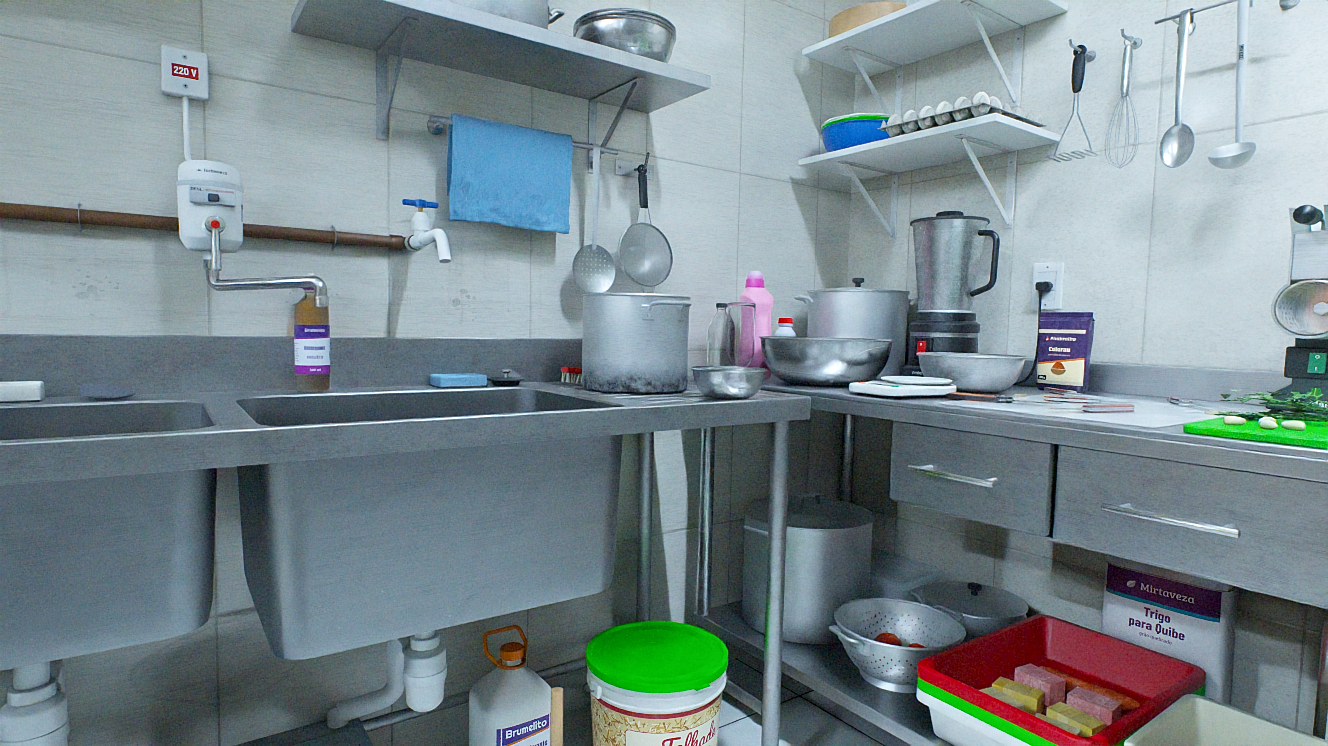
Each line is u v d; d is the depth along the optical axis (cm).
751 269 213.9
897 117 184.7
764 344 176.0
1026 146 187.1
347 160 147.7
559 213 168.6
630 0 183.5
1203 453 100.1
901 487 142.1
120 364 127.0
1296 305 125.1
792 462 229.9
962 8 179.5
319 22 135.0
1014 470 123.3
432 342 158.6
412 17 131.9
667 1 190.0
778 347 170.4
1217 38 155.1
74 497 84.3
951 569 210.2
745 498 219.2
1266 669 150.9
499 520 113.8
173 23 129.4
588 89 170.2
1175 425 111.6
